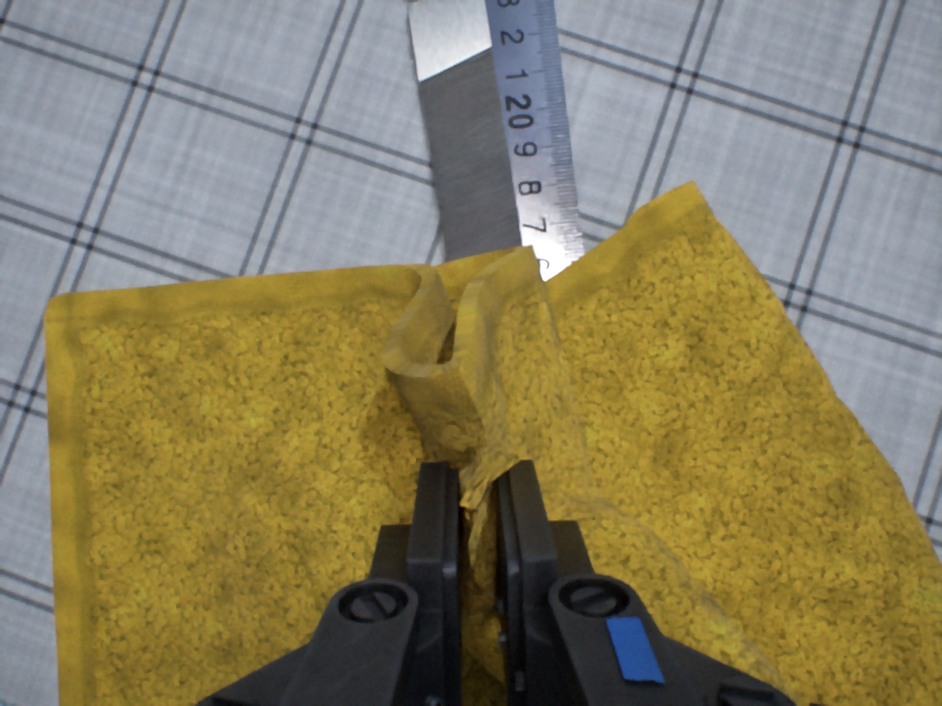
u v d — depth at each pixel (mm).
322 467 163
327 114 187
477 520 129
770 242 182
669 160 184
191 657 172
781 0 186
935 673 154
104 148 187
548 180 183
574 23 187
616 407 173
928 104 183
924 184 182
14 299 185
